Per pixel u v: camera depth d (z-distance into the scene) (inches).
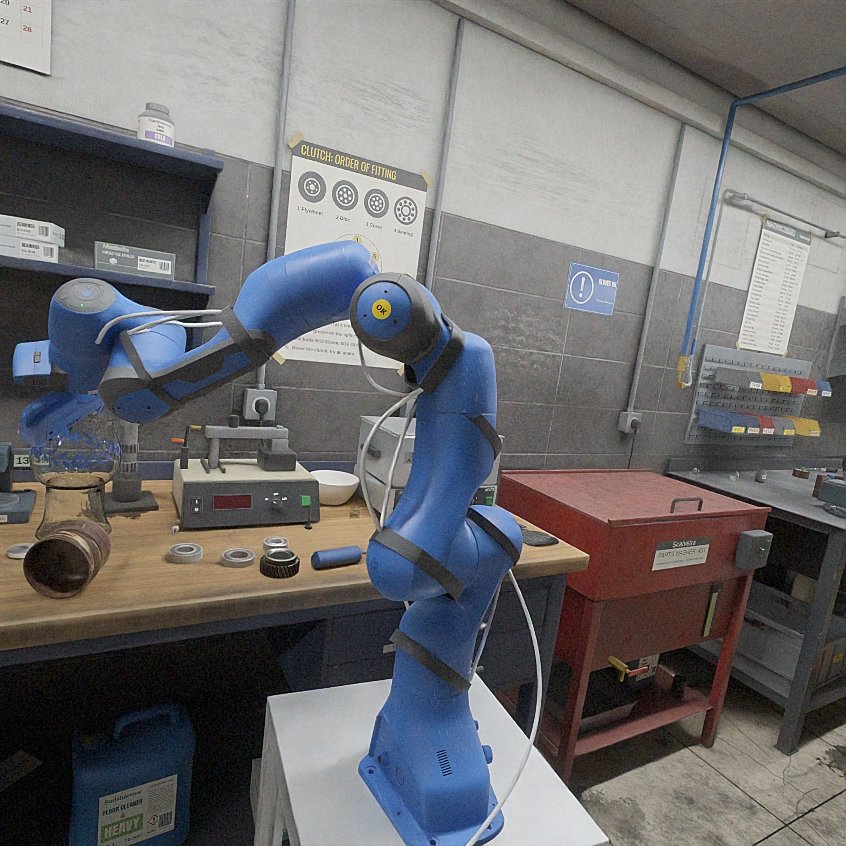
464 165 69.77
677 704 80.12
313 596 39.53
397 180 65.56
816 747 84.79
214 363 29.67
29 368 32.01
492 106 70.02
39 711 58.28
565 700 77.44
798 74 81.84
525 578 49.50
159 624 34.69
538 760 33.96
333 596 40.32
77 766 43.31
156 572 38.75
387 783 30.29
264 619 39.52
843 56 75.97
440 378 28.03
